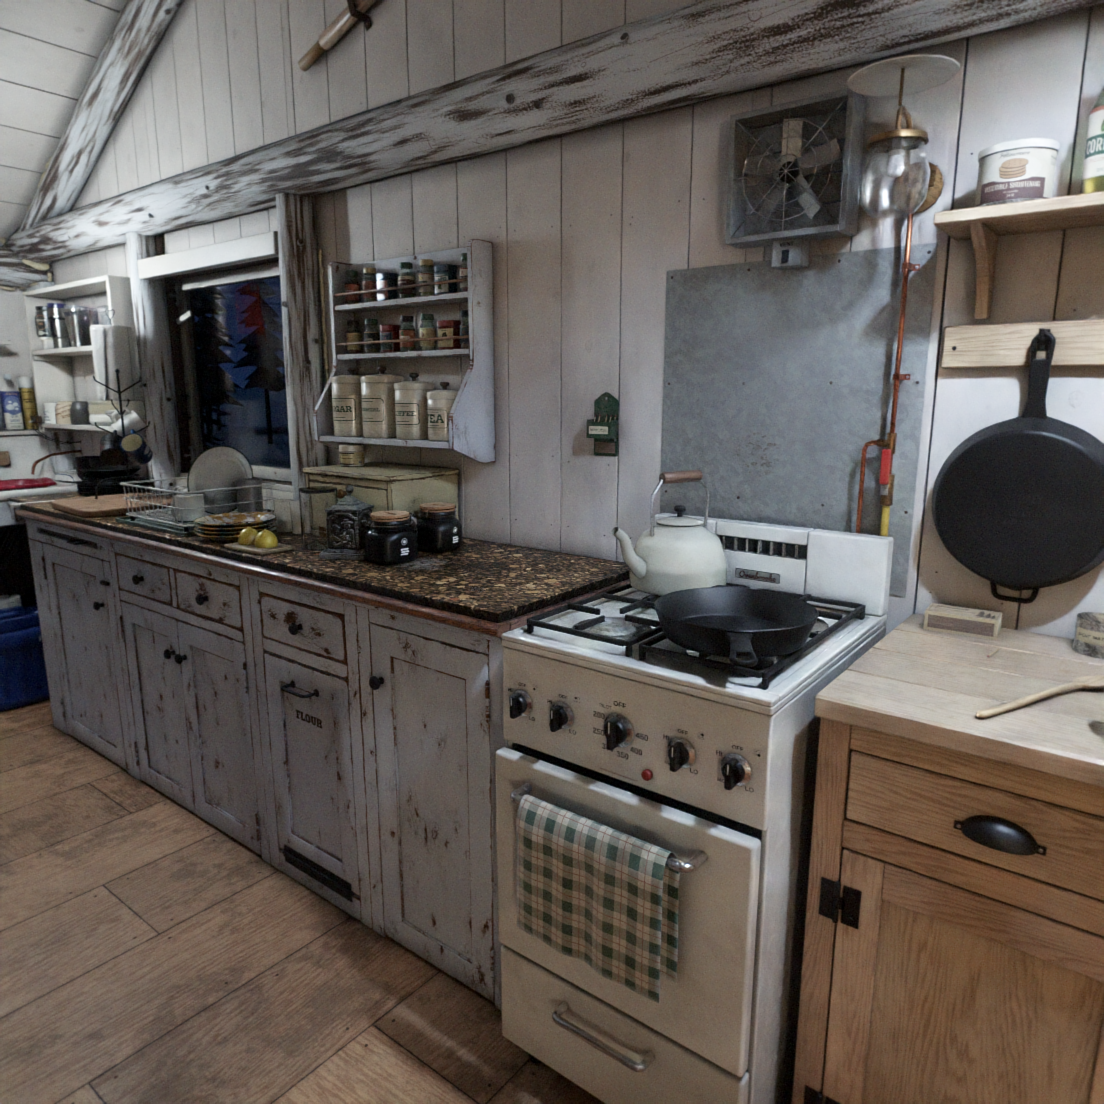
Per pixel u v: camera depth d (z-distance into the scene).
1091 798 0.962
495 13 1.951
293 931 1.969
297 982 1.798
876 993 1.182
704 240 1.709
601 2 1.770
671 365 1.803
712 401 1.754
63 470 3.900
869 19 1.332
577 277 1.924
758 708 1.106
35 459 3.854
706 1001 1.211
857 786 1.143
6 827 2.436
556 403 2.024
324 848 2.067
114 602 2.624
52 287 3.386
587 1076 1.408
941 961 1.114
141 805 2.568
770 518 1.713
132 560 2.489
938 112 1.400
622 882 1.192
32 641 3.360
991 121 1.353
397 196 2.258
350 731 1.901
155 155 3.021
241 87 2.626
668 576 1.513
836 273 1.549
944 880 1.087
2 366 3.804
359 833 1.943
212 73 2.713
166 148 2.967
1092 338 1.298
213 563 2.120
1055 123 1.299
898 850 1.121
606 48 1.625
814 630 1.421
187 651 2.355
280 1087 1.525
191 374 3.220
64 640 2.975
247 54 2.579
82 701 2.960
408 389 2.168
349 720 1.895
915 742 1.082
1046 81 1.298
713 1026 1.210
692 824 1.178
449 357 2.231
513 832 1.419
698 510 1.818
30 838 2.376
